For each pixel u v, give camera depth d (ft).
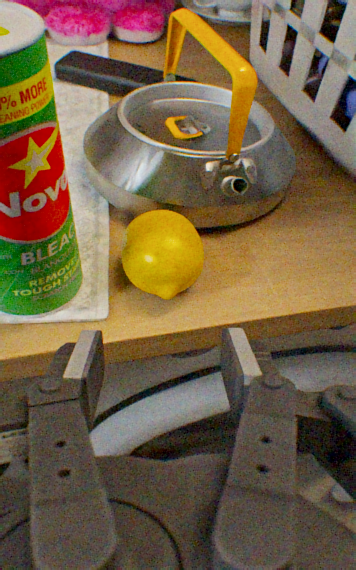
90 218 1.161
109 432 1.998
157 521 0.266
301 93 1.470
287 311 1.021
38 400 0.382
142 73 1.591
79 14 1.792
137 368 1.680
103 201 1.207
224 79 1.770
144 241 0.913
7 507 3.294
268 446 0.303
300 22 1.351
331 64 1.264
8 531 0.259
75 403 0.377
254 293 1.050
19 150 0.606
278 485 0.270
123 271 1.065
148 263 0.904
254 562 0.213
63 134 1.408
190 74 1.777
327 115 1.360
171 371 1.782
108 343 0.937
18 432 0.382
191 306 1.010
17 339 0.921
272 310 1.020
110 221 1.177
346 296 1.065
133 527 0.262
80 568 0.210
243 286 1.062
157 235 0.912
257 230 1.196
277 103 1.672
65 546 0.222
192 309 1.005
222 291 1.046
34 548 0.220
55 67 1.581
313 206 1.282
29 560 0.242
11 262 0.778
